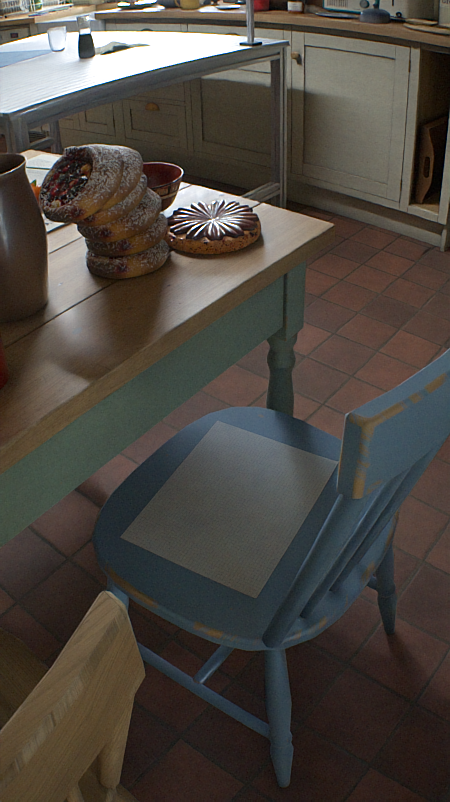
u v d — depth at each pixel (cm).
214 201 100.1
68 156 76.3
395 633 125.8
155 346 76.1
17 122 147.5
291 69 244.5
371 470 45.3
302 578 60.6
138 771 104.6
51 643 125.9
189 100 287.7
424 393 44.3
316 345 202.7
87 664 29.3
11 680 72.7
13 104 150.1
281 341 108.9
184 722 112.6
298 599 63.8
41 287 79.9
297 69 242.7
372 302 221.8
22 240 73.1
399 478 54.0
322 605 81.0
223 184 310.0
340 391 185.4
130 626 32.8
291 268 93.7
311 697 115.9
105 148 74.7
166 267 89.3
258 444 104.0
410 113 223.6
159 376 84.9
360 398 182.8
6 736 26.0
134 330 77.5
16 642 77.0
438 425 48.7
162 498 95.8
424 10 220.3
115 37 243.2
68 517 152.4
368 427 42.2
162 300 82.5
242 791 101.4
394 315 215.3
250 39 202.4
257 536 90.0
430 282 232.5
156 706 115.3
